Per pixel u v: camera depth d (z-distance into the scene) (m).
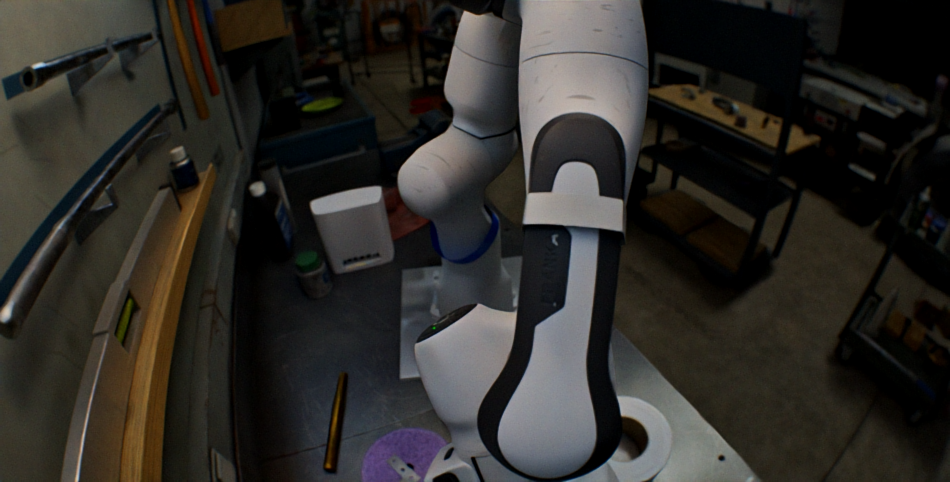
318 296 0.896
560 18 0.275
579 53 0.271
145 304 0.347
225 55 1.393
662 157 2.305
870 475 0.887
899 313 1.293
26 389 0.147
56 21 0.245
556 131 0.252
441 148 0.571
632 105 0.271
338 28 8.511
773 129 1.725
